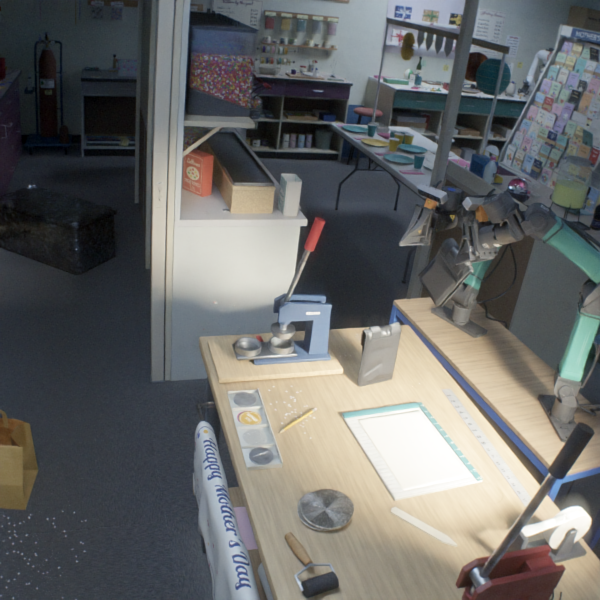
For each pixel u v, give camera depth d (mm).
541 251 3049
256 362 1705
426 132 7133
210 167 3002
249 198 2871
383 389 1713
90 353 3252
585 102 5280
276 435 1496
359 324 3850
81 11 6092
